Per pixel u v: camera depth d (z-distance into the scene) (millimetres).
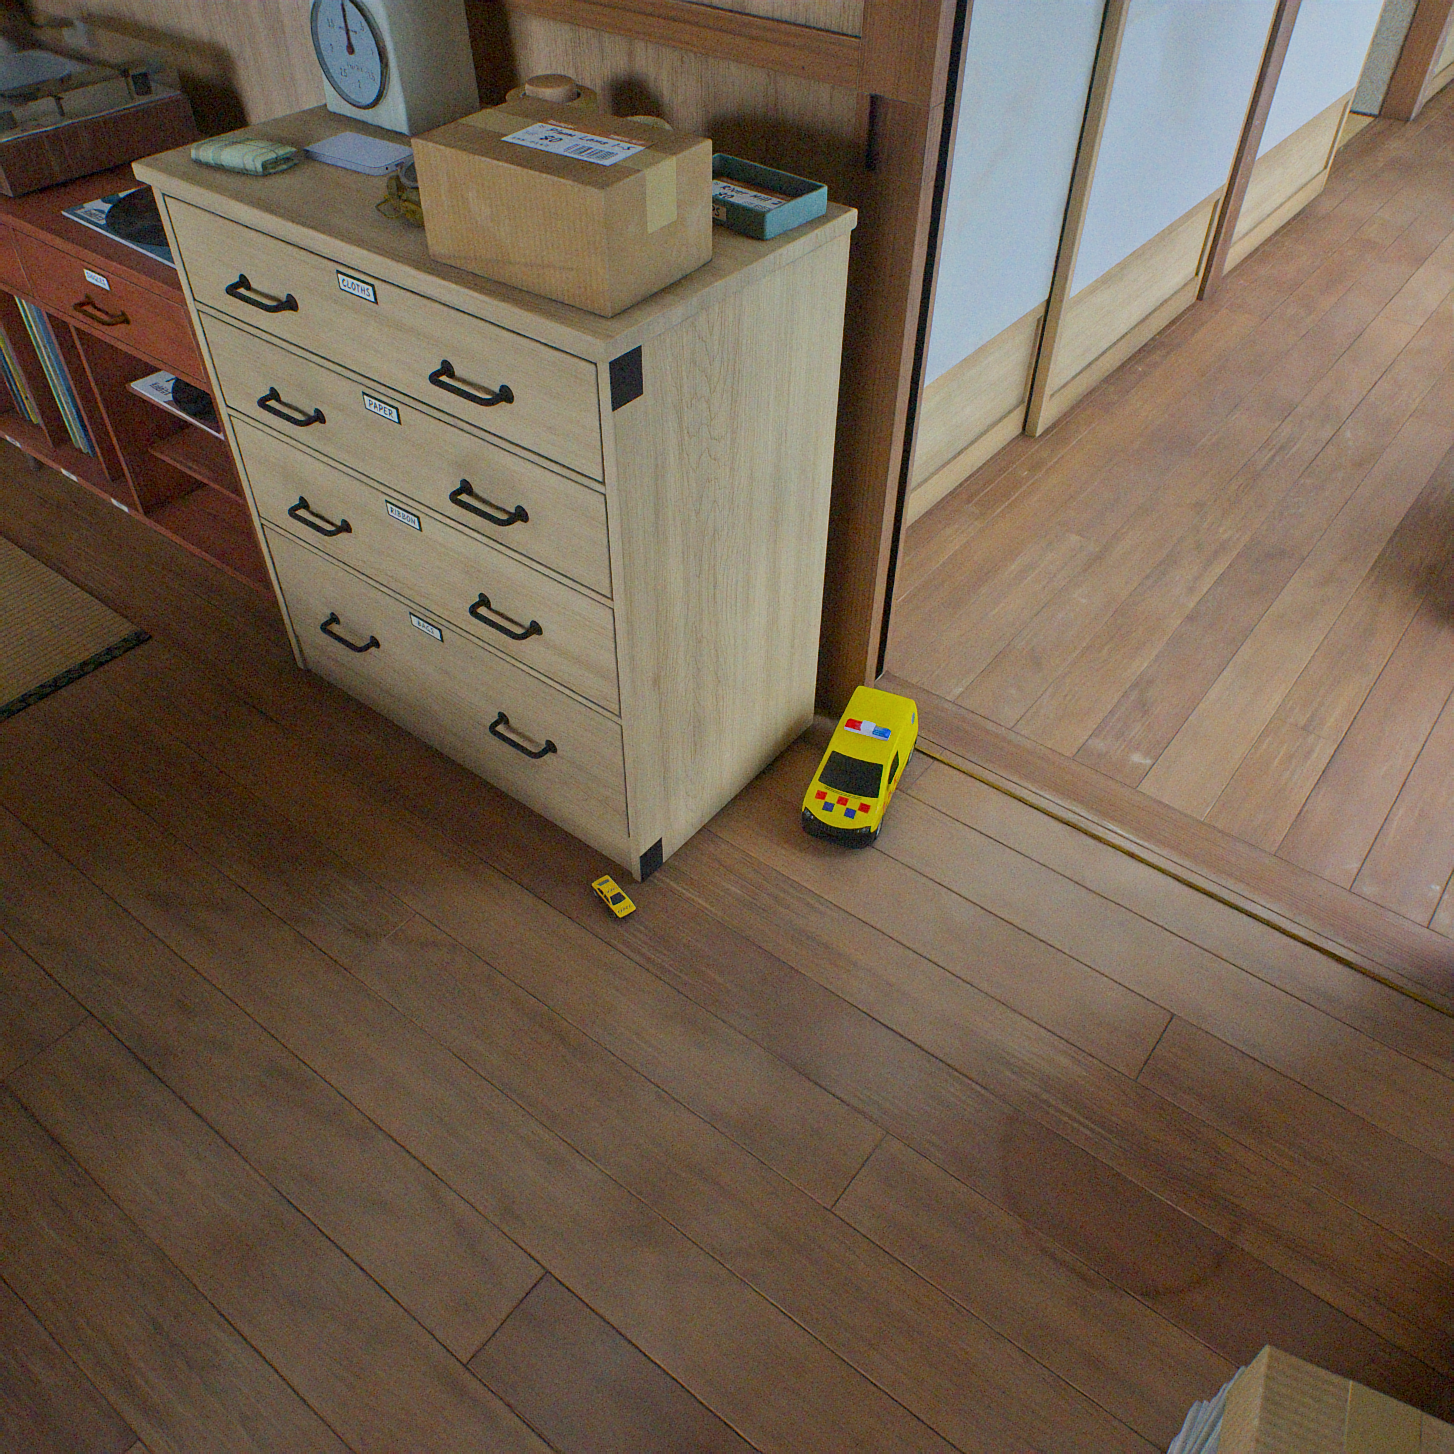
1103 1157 1403
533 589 1456
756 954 1605
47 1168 1382
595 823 1693
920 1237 1333
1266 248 3328
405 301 1306
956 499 2410
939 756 1874
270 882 1686
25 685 1973
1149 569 2240
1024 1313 1276
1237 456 2533
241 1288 1287
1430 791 1834
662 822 1660
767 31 1373
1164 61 2265
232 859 1716
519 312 1181
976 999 1558
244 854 1723
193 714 1933
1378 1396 849
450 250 1238
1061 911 1662
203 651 2046
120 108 1911
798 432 1501
